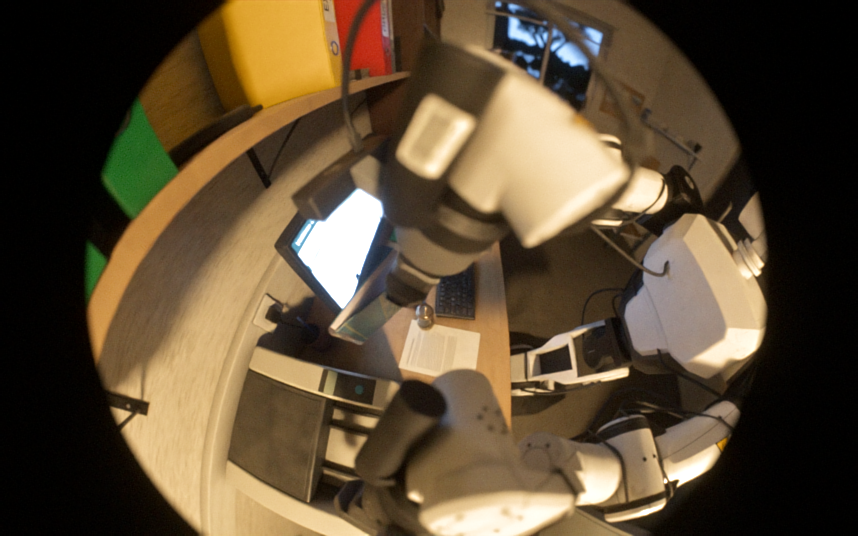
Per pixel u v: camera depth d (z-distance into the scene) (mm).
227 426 264
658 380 1000
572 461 94
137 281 131
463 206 117
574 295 1525
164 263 185
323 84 223
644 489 67
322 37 155
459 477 70
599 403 1014
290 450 263
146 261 148
